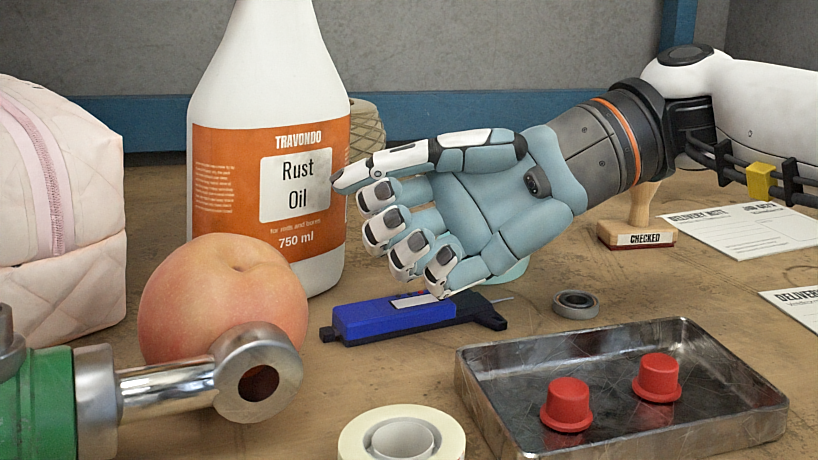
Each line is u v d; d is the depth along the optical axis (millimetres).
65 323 433
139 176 726
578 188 483
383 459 346
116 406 321
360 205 441
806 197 438
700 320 542
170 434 378
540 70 953
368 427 364
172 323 375
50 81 718
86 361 325
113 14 731
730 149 480
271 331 369
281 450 373
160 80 761
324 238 519
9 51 699
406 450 373
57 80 721
